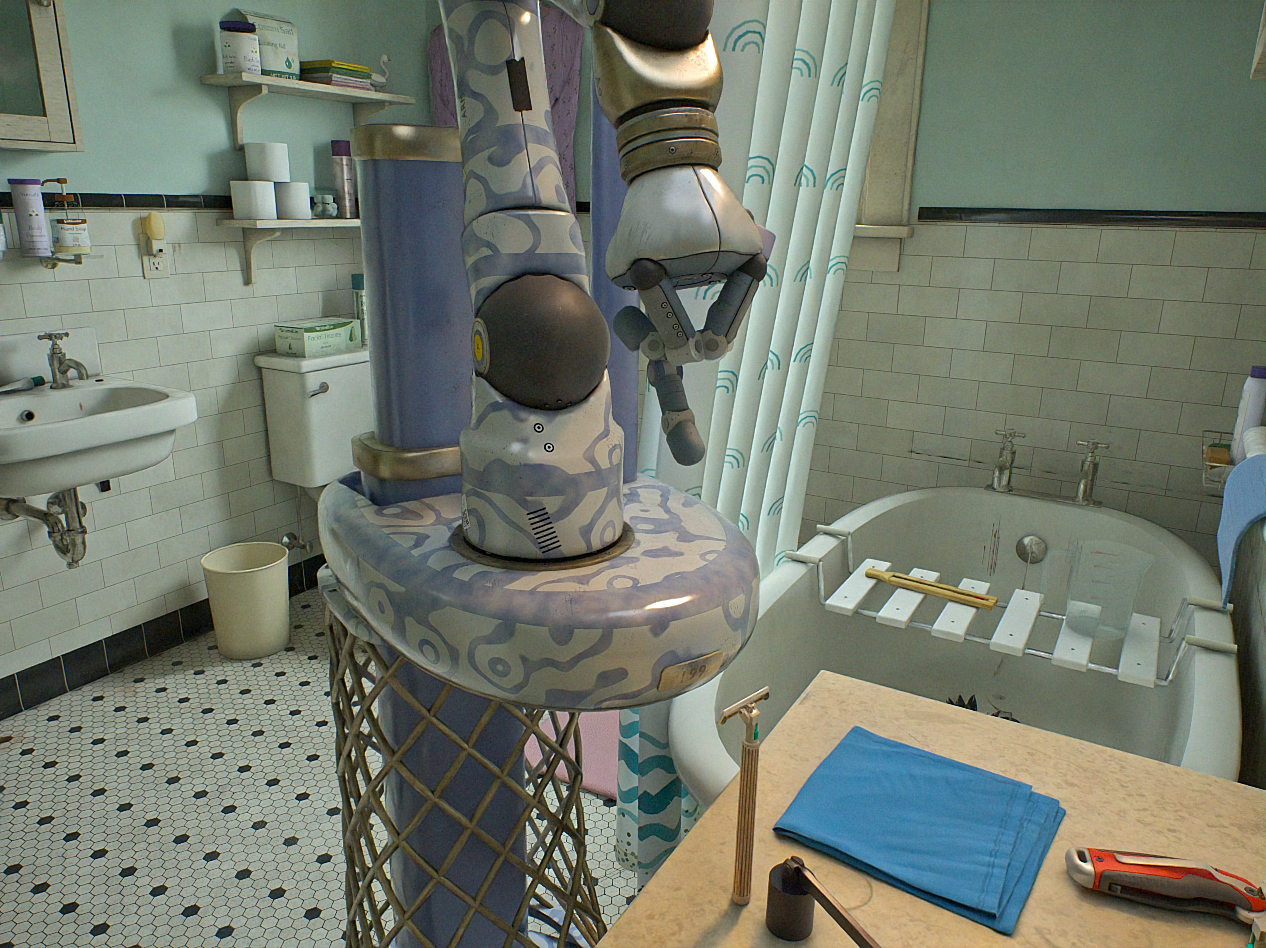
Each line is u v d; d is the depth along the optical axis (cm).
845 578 194.6
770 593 162.4
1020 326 232.4
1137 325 219.1
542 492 71.9
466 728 101.4
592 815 189.8
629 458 95.3
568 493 72.5
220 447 261.6
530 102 74.1
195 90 238.3
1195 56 201.1
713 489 135.0
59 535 205.2
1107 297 220.9
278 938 156.9
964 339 240.0
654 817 137.8
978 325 237.4
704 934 54.8
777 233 131.8
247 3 246.9
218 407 259.0
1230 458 172.9
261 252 263.0
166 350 242.9
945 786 68.4
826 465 268.2
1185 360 215.8
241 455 268.1
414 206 84.5
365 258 88.2
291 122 264.7
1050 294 227.1
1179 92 204.1
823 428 265.9
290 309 274.7
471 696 100.7
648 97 50.4
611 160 86.3
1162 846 63.0
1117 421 226.2
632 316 53.3
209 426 257.5
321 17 267.7
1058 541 215.9
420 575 73.7
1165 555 189.1
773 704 164.0
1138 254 215.5
